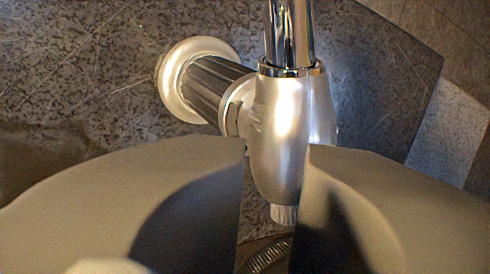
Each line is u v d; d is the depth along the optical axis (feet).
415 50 1.126
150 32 0.954
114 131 0.998
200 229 0.214
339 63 1.080
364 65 1.099
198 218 0.210
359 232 0.183
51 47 0.915
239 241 1.158
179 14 0.957
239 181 0.243
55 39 0.912
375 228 0.167
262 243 1.157
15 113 0.935
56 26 0.905
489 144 4.613
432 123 2.408
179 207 0.189
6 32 0.883
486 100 4.404
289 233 1.165
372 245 0.169
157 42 0.964
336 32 1.055
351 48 1.077
